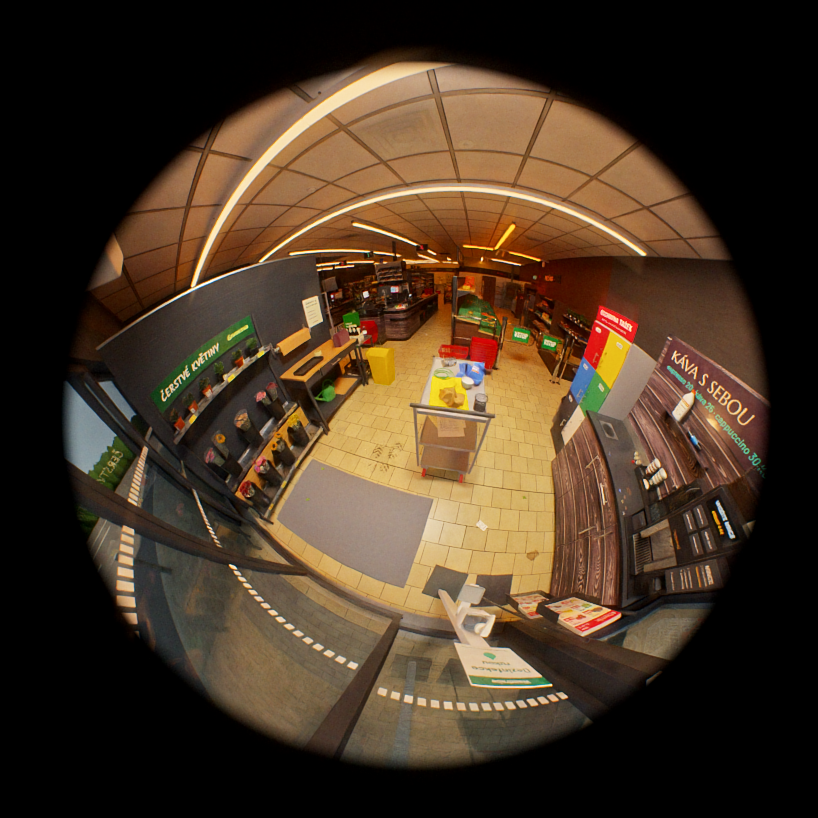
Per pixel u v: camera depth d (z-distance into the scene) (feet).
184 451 1.896
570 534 2.808
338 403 7.773
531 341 14.993
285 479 4.955
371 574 3.463
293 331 5.832
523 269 19.771
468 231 8.526
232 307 2.754
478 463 5.996
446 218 6.197
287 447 5.173
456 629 0.899
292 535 4.033
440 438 4.627
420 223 7.349
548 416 7.419
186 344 1.581
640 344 2.889
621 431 2.788
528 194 1.597
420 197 3.573
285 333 5.463
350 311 23.403
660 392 1.367
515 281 23.949
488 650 0.392
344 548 3.988
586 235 2.390
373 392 9.198
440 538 4.272
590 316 6.737
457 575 3.385
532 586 2.648
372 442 6.875
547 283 12.528
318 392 8.346
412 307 13.550
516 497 4.909
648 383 1.830
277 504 4.758
